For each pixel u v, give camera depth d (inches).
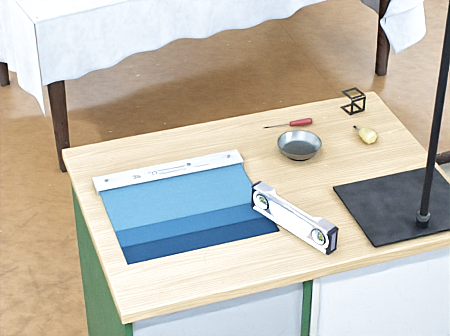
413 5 175.38
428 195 91.51
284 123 108.37
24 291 138.46
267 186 94.69
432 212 95.36
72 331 132.29
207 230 93.70
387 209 95.72
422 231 93.08
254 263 90.05
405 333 100.74
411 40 179.40
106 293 94.31
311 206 96.71
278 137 106.21
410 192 97.87
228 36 197.23
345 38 196.63
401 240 92.20
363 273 93.72
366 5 188.70
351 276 93.41
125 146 104.83
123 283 87.91
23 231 148.89
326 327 96.27
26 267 142.45
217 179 99.86
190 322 89.82
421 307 99.29
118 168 101.69
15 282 139.93
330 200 97.47
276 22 201.95
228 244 92.16
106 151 104.10
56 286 139.28
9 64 160.72
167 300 86.19
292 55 191.22
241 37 196.91
